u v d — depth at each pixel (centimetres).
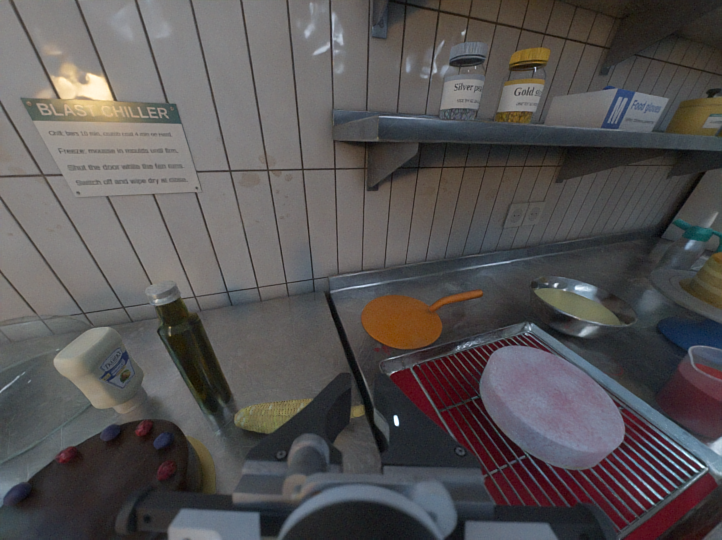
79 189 43.1
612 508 28.2
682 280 54.6
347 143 54.0
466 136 34.1
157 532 21.7
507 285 74.4
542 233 91.6
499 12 50.9
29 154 39.1
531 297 58.5
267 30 41.1
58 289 49.7
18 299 48.3
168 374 44.3
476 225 78.7
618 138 43.9
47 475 25.0
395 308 62.3
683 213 108.5
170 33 37.7
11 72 34.5
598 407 30.5
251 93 44.5
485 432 32.4
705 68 77.4
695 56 73.6
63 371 30.1
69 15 33.7
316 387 42.6
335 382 15.9
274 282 65.2
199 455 32.8
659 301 67.9
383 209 65.0
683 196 112.2
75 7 33.5
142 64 38.3
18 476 30.3
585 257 94.1
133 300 55.7
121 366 35.9
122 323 57.4
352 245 67.4
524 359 37.3
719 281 46.2
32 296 48.8
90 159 41.6
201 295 60.5
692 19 49.8
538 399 31.4
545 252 93.9
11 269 45.6
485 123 34.1
